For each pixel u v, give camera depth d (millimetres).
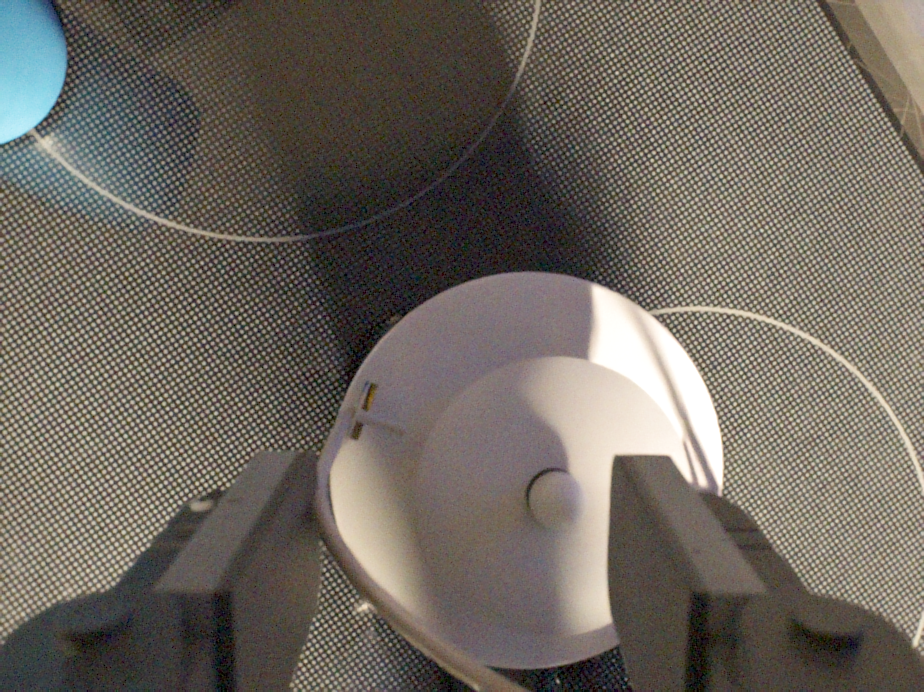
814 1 239
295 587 91
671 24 235
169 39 221
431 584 148
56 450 220
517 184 231
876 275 242
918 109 241
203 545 74
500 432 126
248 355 224
